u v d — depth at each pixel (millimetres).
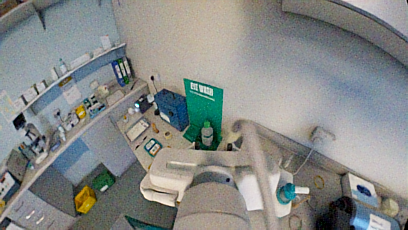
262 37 378
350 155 250
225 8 408
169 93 826
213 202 75
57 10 505
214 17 461
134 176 1356
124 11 910
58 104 811
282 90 420
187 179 125
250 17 367
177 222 72
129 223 327
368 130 163
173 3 547
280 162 461
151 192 116
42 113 636
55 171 795
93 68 1121
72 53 831
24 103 357
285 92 413
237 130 53
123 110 1145
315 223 227
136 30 931
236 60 506
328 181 312
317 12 139
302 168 407
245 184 111
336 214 150
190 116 798
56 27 567
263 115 543
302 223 251
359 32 93
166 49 791
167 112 822
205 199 79
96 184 1029
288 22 285
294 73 353
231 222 60
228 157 164
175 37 677
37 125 586
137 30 920
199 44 594
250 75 495
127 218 352
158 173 132
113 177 1293
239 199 83
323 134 320
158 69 997
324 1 75
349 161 257
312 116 359
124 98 1103
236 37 449
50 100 711
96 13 907
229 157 164
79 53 907
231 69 547
